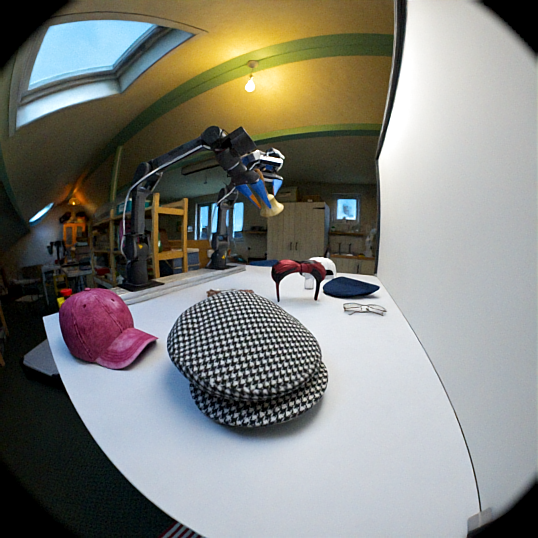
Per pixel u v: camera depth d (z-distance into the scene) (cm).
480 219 15.8
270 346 22.9
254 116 149.0
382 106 107.6
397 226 65.5
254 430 16.9
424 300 35.7
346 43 62.8
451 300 23.6
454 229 23.5
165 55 52.4
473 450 6.2
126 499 22.9
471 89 8.3
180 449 12.6
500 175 10.0
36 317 143.6
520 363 6.0
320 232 290.3
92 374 19.1
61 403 57.0
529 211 6.5
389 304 60.3
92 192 315.9
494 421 6.0
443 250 28.0
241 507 7.2
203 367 18.8
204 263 223.3
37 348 74.9
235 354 20.8
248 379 18.3
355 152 188.1
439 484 5.1
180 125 163.9
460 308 20.4
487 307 13.8
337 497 7.9
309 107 130.1
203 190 392.9
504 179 9.4
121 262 505.2
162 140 184.9
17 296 168.9
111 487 25.0
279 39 66.1
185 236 135.5
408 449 11.2
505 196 9.9
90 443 43.9
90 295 25.4
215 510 6.5
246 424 15.6
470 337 16.2
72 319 20.8
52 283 321.5
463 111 12.5
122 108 97.4
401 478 8.0
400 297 56.1
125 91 71.5
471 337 16.0
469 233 18.9
